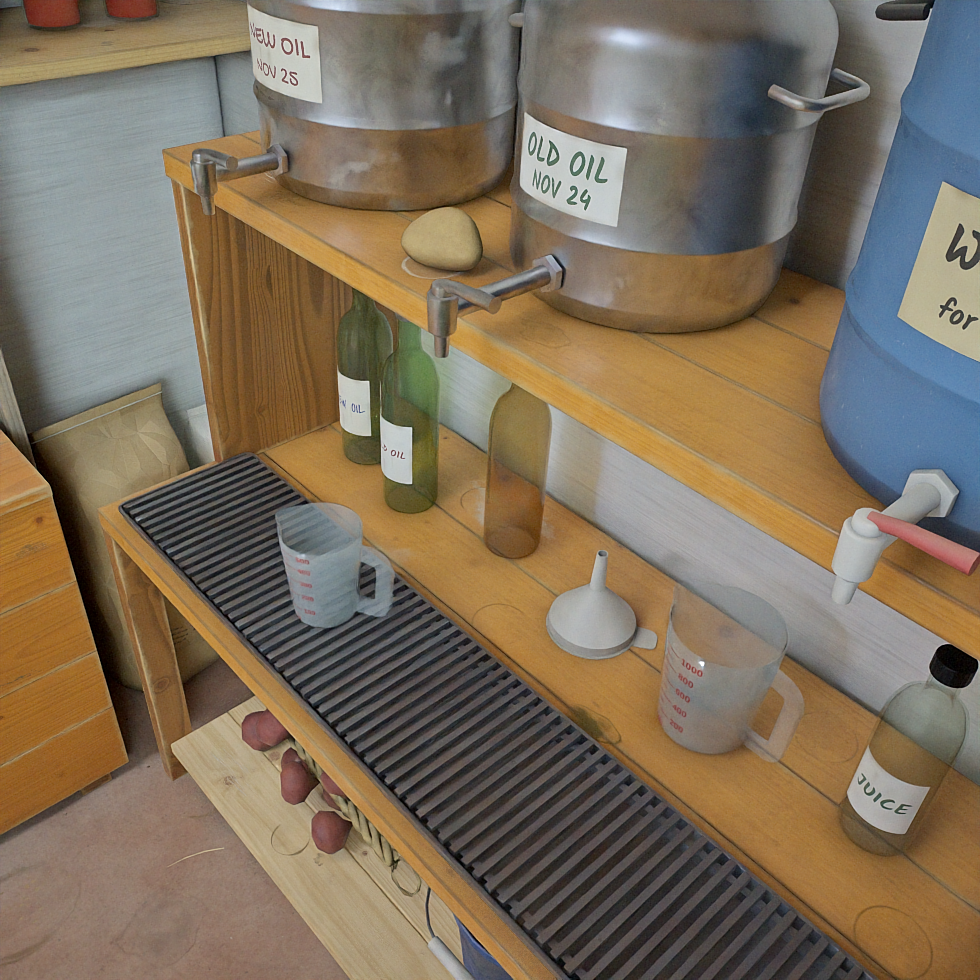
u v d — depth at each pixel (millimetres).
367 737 980
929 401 555
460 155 948
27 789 1438
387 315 1401
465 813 916
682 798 943
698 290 758
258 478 1279
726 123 679
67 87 1426
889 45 783
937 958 828
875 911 860
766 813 935
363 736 960
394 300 853
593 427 723
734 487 642
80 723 1448
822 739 1009
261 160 946
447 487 1321
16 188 1445
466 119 929
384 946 1280
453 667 1060
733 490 644
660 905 828
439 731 963
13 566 1238
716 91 664
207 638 1105
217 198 1025
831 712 1039
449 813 890
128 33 1239
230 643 1075
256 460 1308
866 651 1042
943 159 512
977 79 483
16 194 1450
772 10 659
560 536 1250
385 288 856
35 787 1447
